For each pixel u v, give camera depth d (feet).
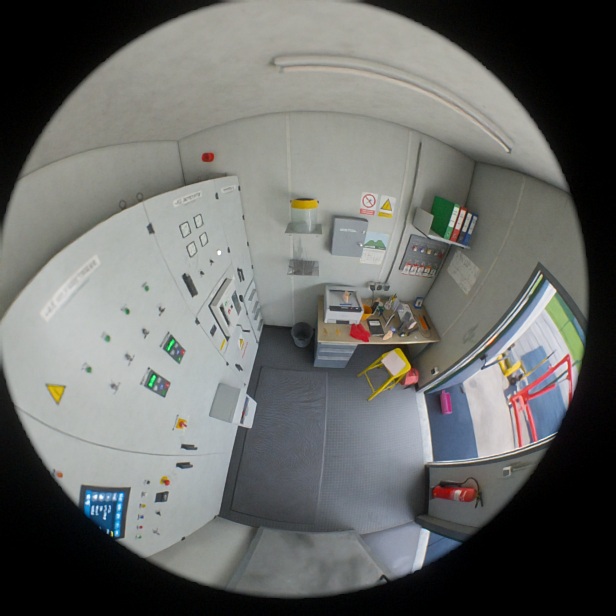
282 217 4.534
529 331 4.753
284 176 3.703
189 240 2.469
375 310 5.430
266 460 3.885
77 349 0.637
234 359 4.664
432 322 5.074
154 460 1.156
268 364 6.851
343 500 2.570
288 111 2.412
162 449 1.412
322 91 1.427
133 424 1.100
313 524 1.930
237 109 1.991
